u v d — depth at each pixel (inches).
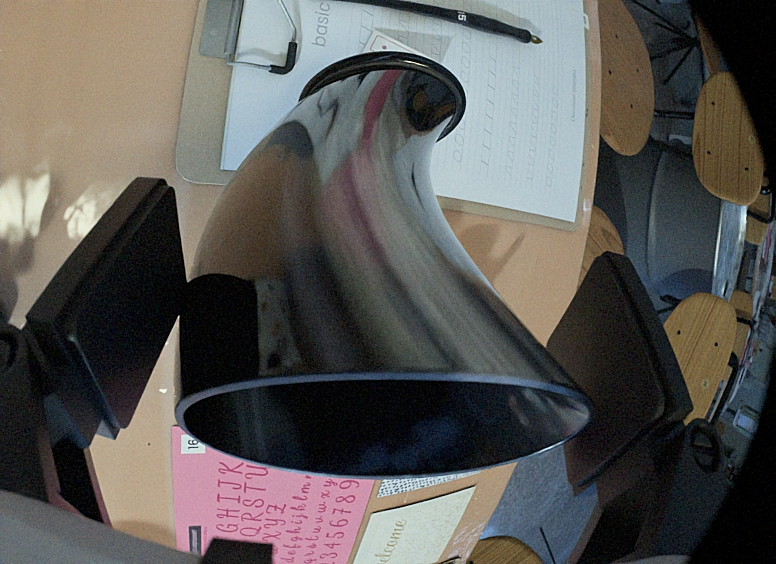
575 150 12.30
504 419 3.20
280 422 3.99
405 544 15.13
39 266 8.28
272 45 8.45
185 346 3.12
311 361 2.39
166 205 3.04
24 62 6.93
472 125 10.62
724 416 167.25
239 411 3.95
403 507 14.17
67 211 8.22
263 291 2.88
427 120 5.33
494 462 3.11
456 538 16.62
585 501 93.45
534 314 13.77
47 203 8.01
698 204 26.65
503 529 76.19
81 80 7.54
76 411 2.25
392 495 13.85
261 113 8.82
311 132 4.46
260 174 4.09
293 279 2.85
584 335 2.87
